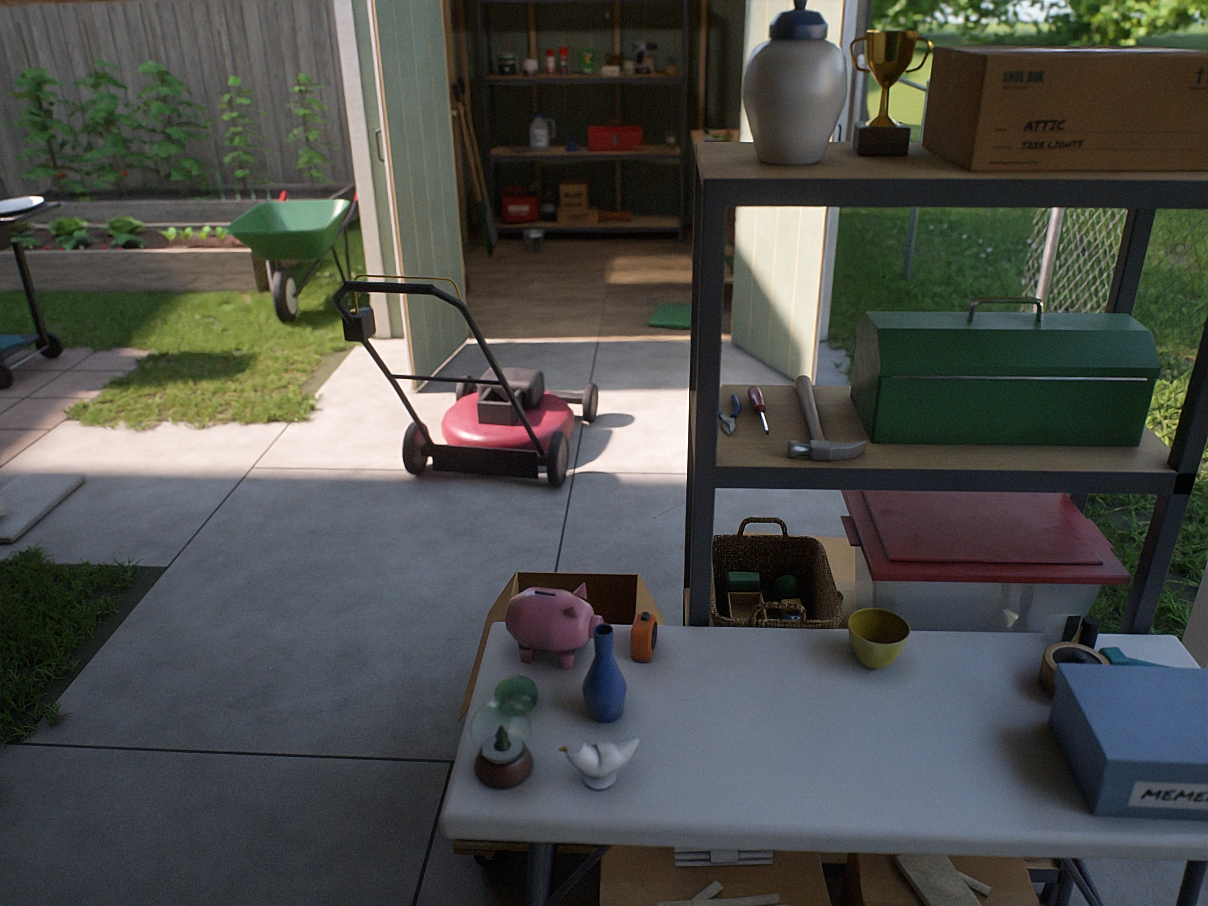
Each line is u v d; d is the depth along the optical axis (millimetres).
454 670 2702
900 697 1492
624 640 1635
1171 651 1580
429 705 2570
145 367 4958
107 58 7964
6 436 4197
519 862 2099
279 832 2181
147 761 2389
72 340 5304
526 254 6943
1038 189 1320
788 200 1348
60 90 8104
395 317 5246
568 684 1533
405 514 3515
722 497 3597
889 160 1460
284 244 5435
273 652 2785
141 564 3227
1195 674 1362
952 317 1627
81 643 2832
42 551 3281
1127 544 3218
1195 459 1490
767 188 1342
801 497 3588
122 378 4693
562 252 6980
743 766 1365
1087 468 1518
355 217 8071
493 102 7180
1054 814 1273
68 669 2714
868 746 1396
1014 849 1250
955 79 1414
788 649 1606
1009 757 1370
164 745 2440
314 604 3003
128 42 7899
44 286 6188
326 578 3137
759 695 1502
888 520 1781
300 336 5284
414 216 4370
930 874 1674
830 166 1416
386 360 4992
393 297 5195
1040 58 1291
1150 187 1309
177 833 2180
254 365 4926
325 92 7995
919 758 1372
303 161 8266
